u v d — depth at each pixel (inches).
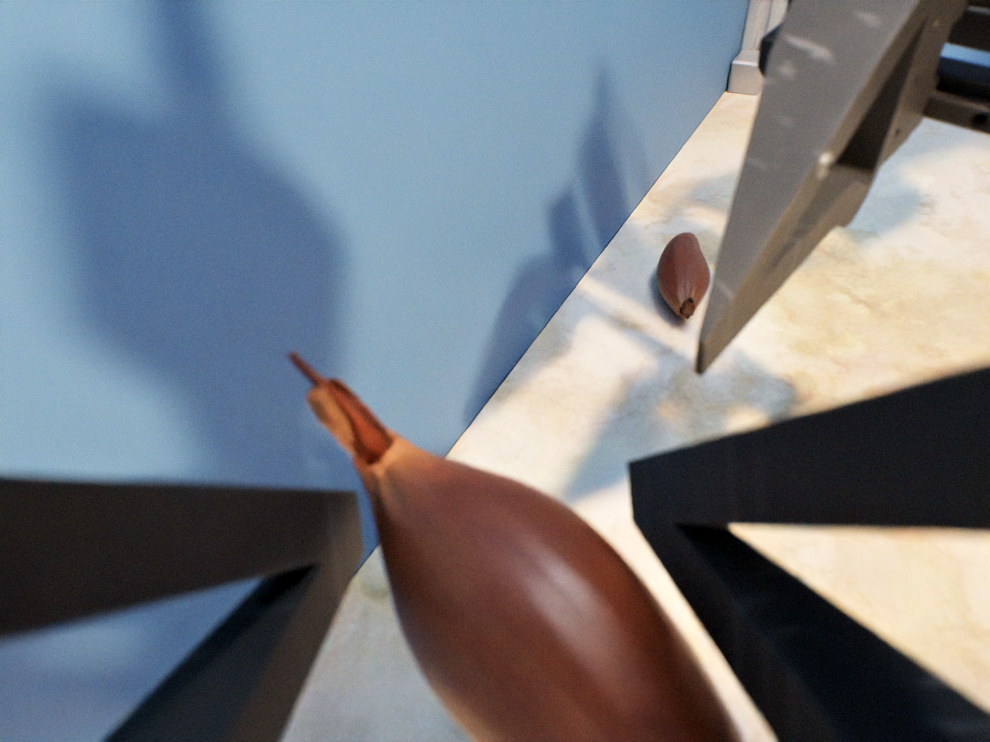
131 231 5.54
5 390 5.08
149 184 5.55
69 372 5.47
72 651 6.40
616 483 11.58
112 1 4.87
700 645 9.49
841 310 14.23
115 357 5.78
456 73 8.80
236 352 6.98
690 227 16.97
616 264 16.13
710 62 19.68
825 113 4.08
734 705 8.90
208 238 6.22
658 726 2.71
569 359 13.91
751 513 2.41
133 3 5.00
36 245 4.94
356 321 8.62
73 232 5.14
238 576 2.41
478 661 2.88
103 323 5.59
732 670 2.75
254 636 2.73
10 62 4.45
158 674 7.53
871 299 14.40
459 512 3.19
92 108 4.98
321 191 7.31
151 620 7.16
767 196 4.09
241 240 6.57
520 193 11.56
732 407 12.58
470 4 8.60
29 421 5.32
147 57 5.21
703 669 3.00
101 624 6.60
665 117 17.54
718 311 4.01
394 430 10.37
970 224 15.97
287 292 7.35
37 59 4.58
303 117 6.76
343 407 3.48
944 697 2.15
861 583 9.94
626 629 2.86
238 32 5.82
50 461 5.58
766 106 4.27
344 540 3.58
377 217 8.31
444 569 3.05
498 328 12.57
